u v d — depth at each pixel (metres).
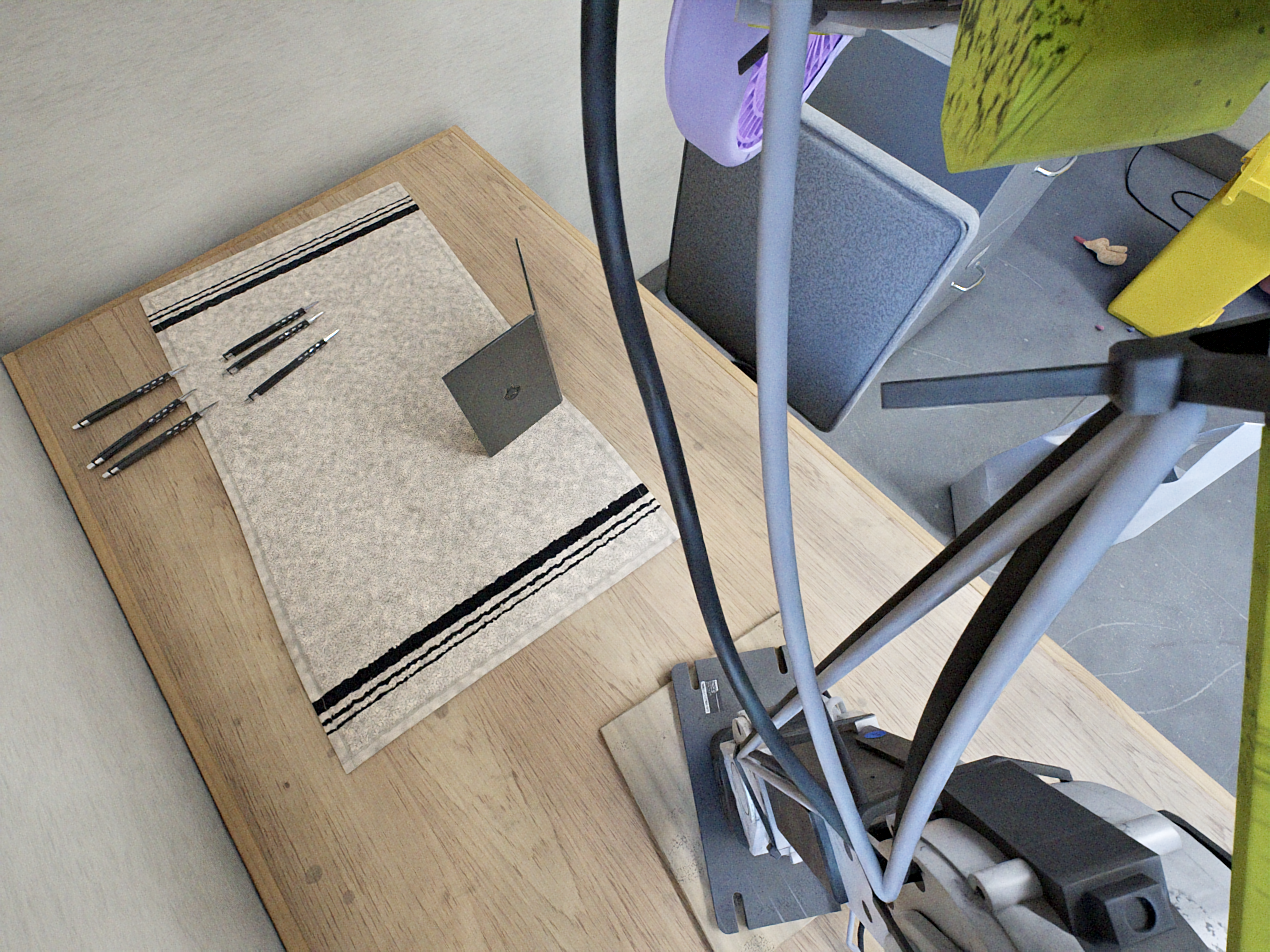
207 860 0.449
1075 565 0.065
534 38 0.896
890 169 0.607
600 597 0.568
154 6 0.594
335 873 0.472
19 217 0.637
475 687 0.533
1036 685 0.531
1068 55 0.071
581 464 0.627
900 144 1.144
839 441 1.476
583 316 0.721
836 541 0.592
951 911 0.136
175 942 0.381
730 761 0.374
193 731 0.518
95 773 0.417
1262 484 0.052
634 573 0.579
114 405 0.658
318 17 0.693
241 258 0.761
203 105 0.678
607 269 0.086
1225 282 1.389
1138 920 0.119
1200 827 0.482
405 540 0.591
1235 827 0.062
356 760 0.504
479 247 0.773
